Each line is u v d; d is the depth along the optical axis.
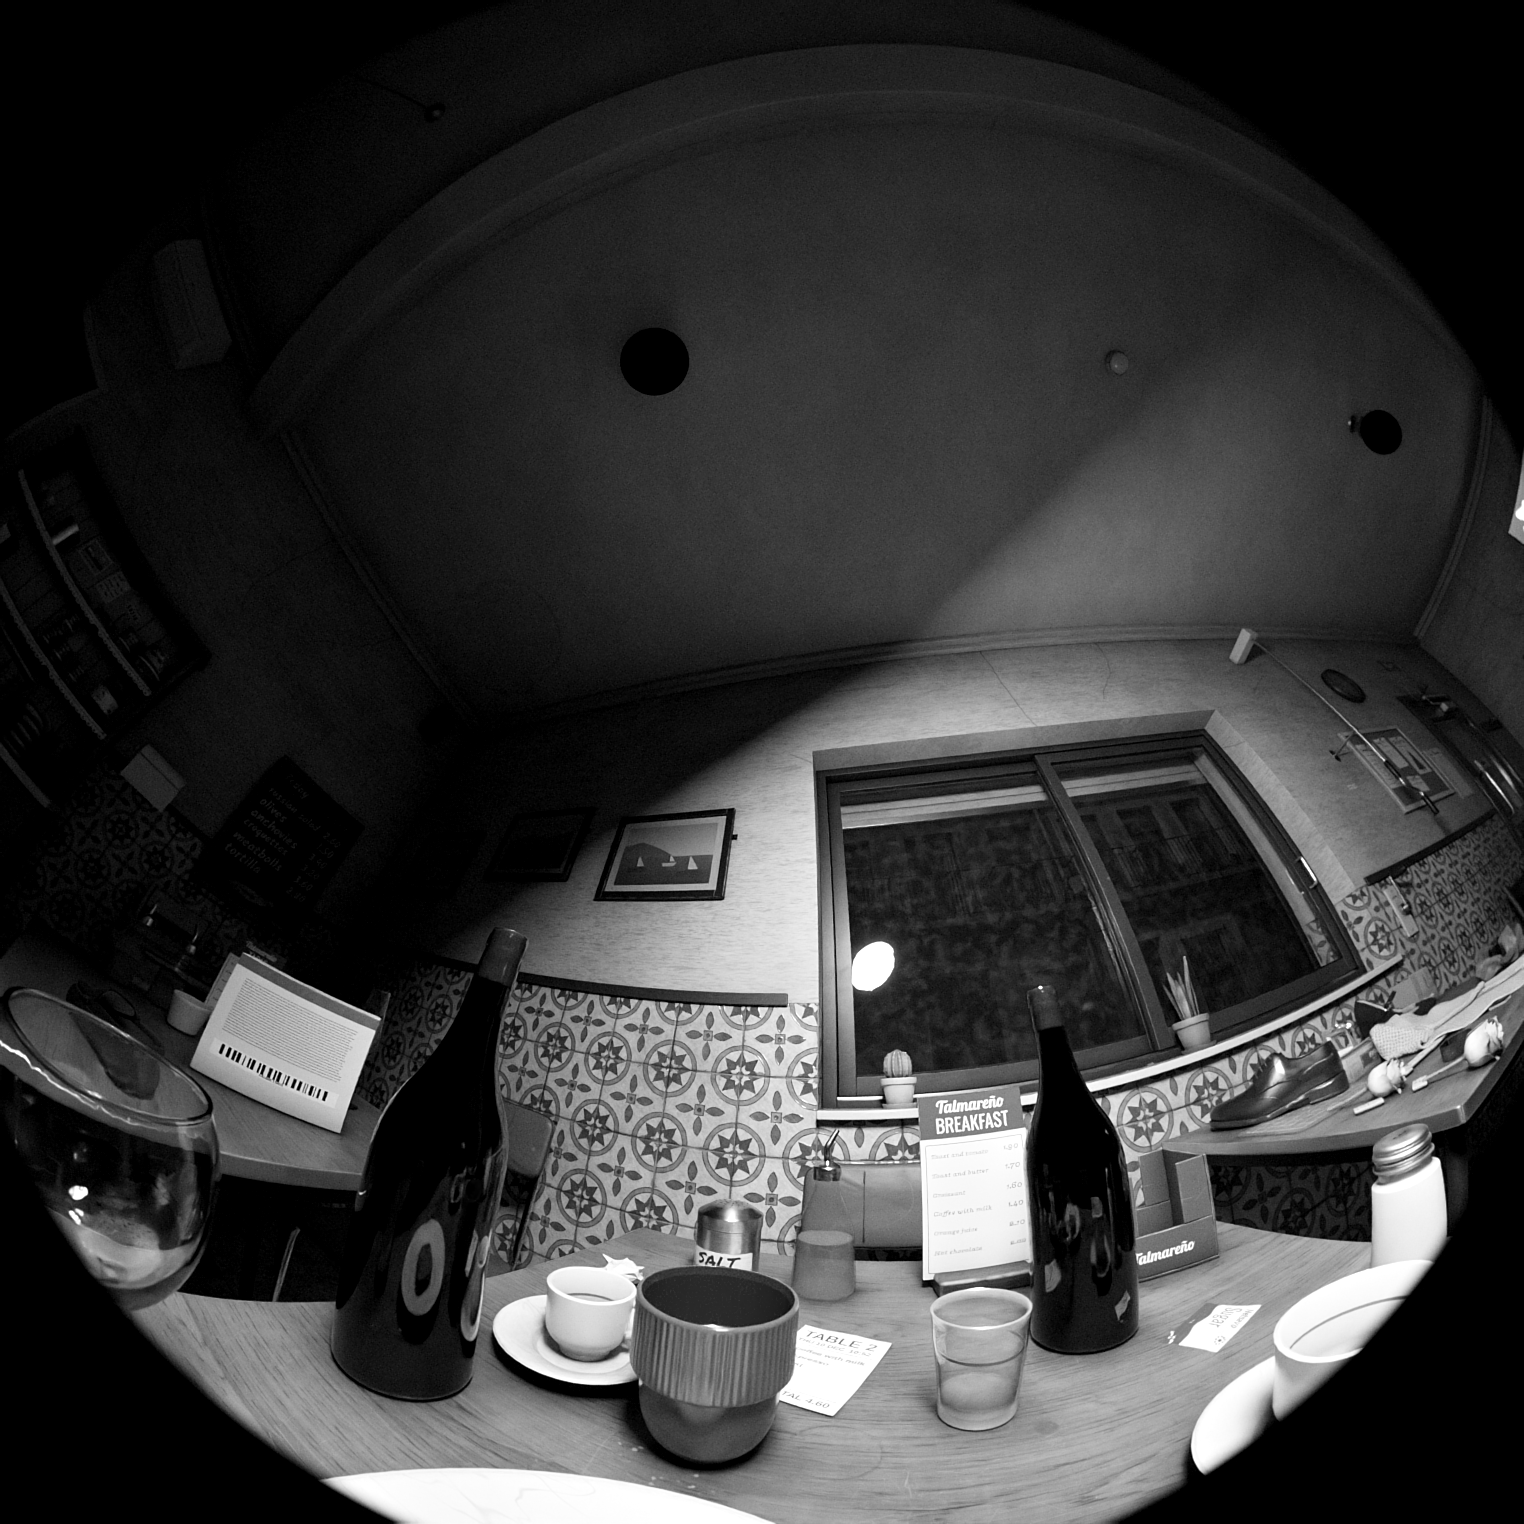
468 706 2.519
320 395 0.921
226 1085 0.208
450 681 2.364
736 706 2.013
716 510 1.595
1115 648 1.681
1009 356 0.965
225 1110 0.165
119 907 0.468
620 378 1.165
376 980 1.268
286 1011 0.323
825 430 1.310
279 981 0.333
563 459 1.408
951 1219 0.251
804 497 1.529
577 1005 1.088
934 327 0.945
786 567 1.779
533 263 0.759
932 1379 0.088
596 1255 0.252
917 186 0.528
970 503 1.451
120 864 0.502
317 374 0.771
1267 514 1.022
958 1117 0.325
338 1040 0.361
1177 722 1.323
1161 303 0.583
